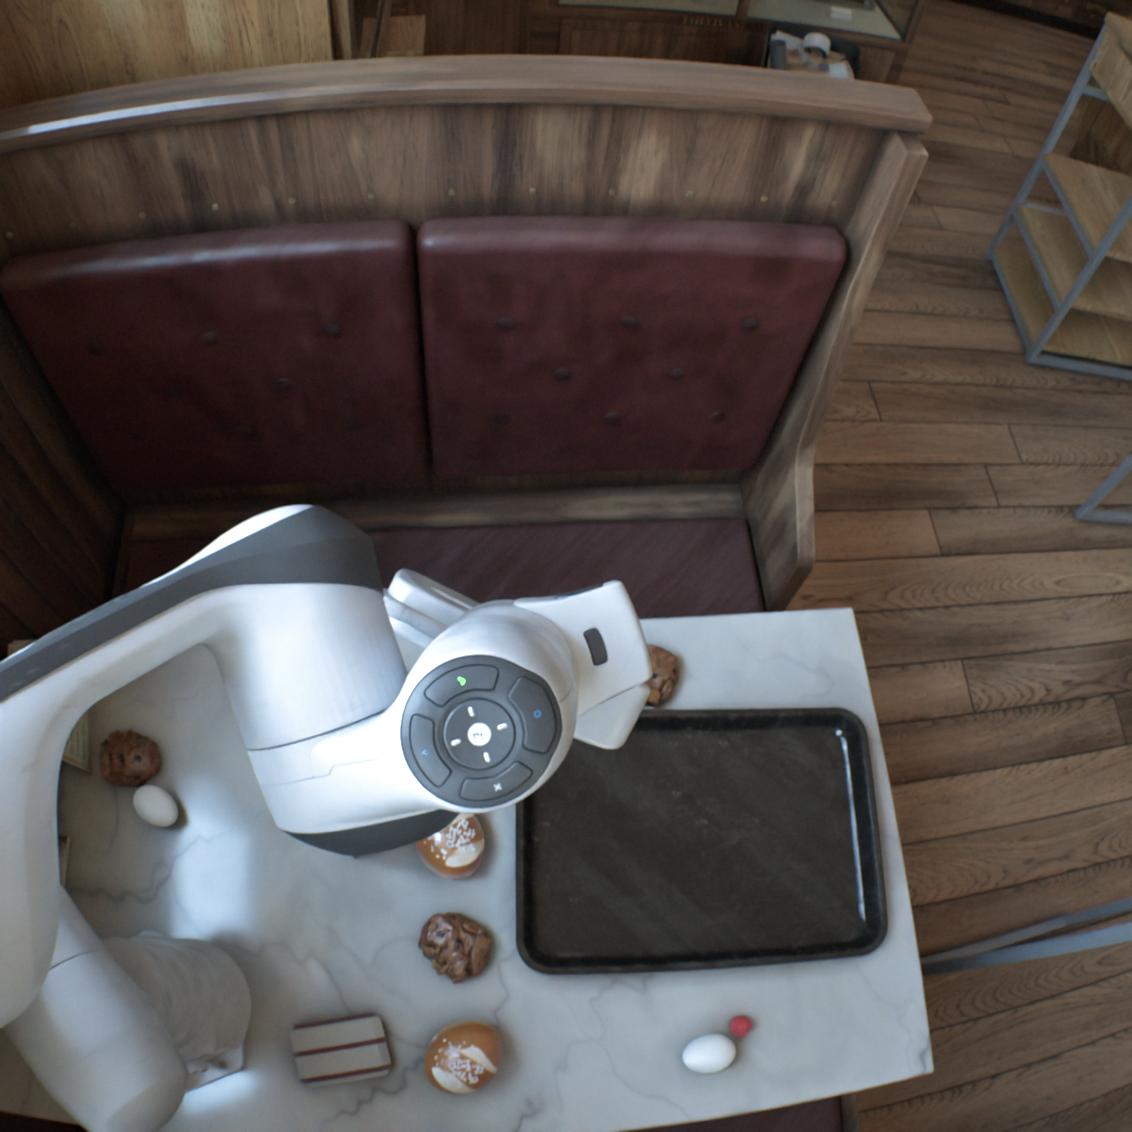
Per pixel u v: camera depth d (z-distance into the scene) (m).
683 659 1.077
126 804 0.930
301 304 1.013
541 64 0.832
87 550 1.316
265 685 0.413
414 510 1.502
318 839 0.424
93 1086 0.472
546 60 0.836
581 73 0.828
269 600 0.409
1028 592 2.041
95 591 1.344
